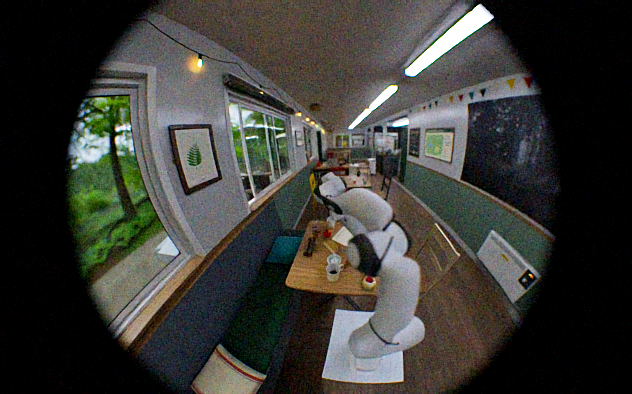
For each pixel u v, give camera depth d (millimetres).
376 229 325
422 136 2250
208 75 502
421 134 2274
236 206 930
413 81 1167
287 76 1271
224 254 707
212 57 466
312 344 638
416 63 718
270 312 643
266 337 470
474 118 806
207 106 577
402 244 282
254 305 681
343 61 991
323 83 1582
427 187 2252
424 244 835
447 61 511
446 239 590
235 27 364
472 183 1037
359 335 216
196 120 525
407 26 343
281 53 795
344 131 8798
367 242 279
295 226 2321
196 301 396
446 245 576
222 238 755
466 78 580
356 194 402
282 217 1792
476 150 903
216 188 736
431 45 420
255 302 706
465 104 885
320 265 754
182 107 412
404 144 3411
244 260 878
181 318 266
